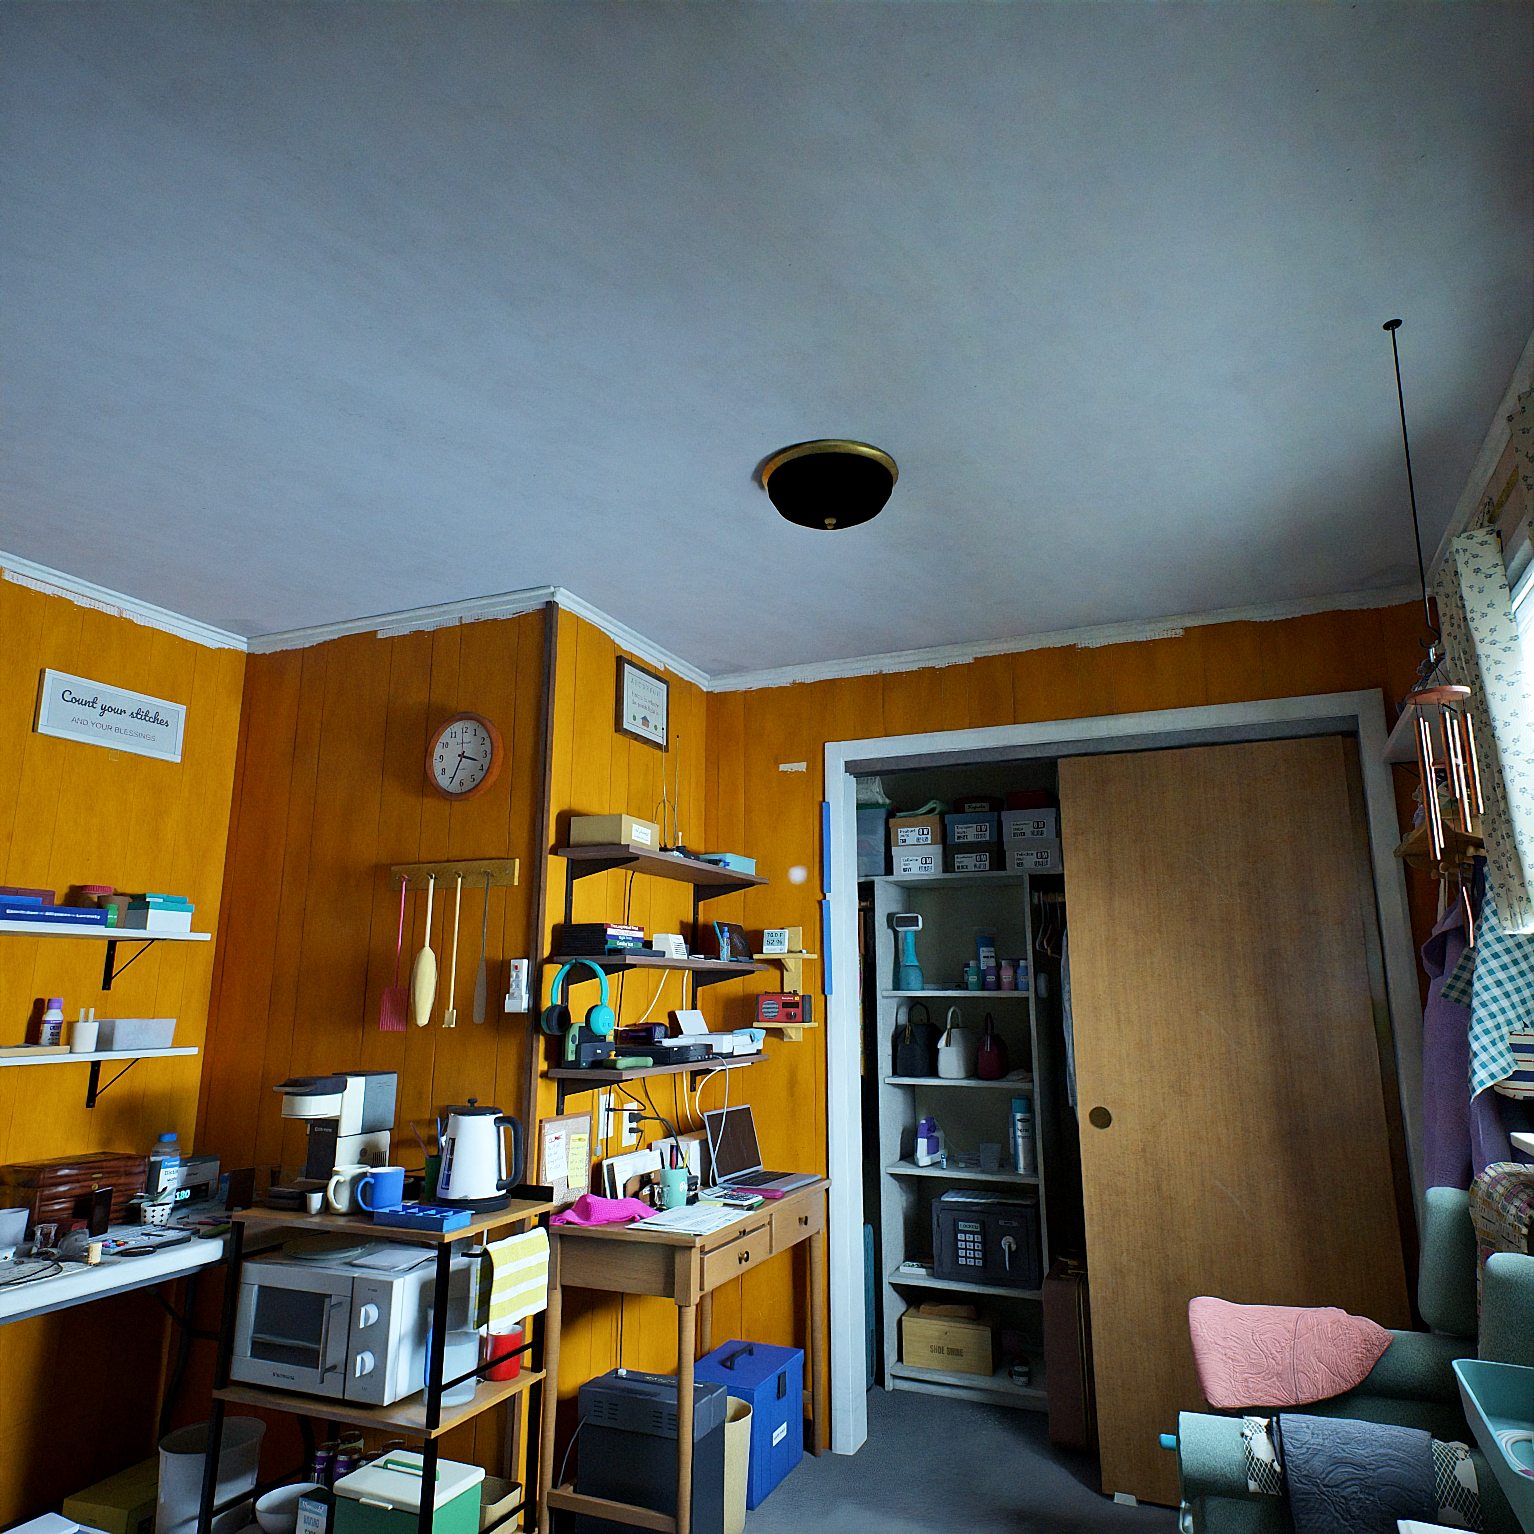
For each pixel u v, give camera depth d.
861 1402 3.194
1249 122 1.390
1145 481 2.336
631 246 1.609
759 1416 2.837
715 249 1.614
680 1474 2.394
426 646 3.098
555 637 2.928
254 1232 2.549
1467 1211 2.119
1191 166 1.460
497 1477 2.524
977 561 2.760
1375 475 2.316
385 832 3.029
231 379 1.962
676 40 1.269
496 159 1.447
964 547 2.674
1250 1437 1.680
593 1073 2.647
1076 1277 3.229
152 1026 3.011
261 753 3.285
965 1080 3.685
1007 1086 3.625
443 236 1.591
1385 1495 1.570
